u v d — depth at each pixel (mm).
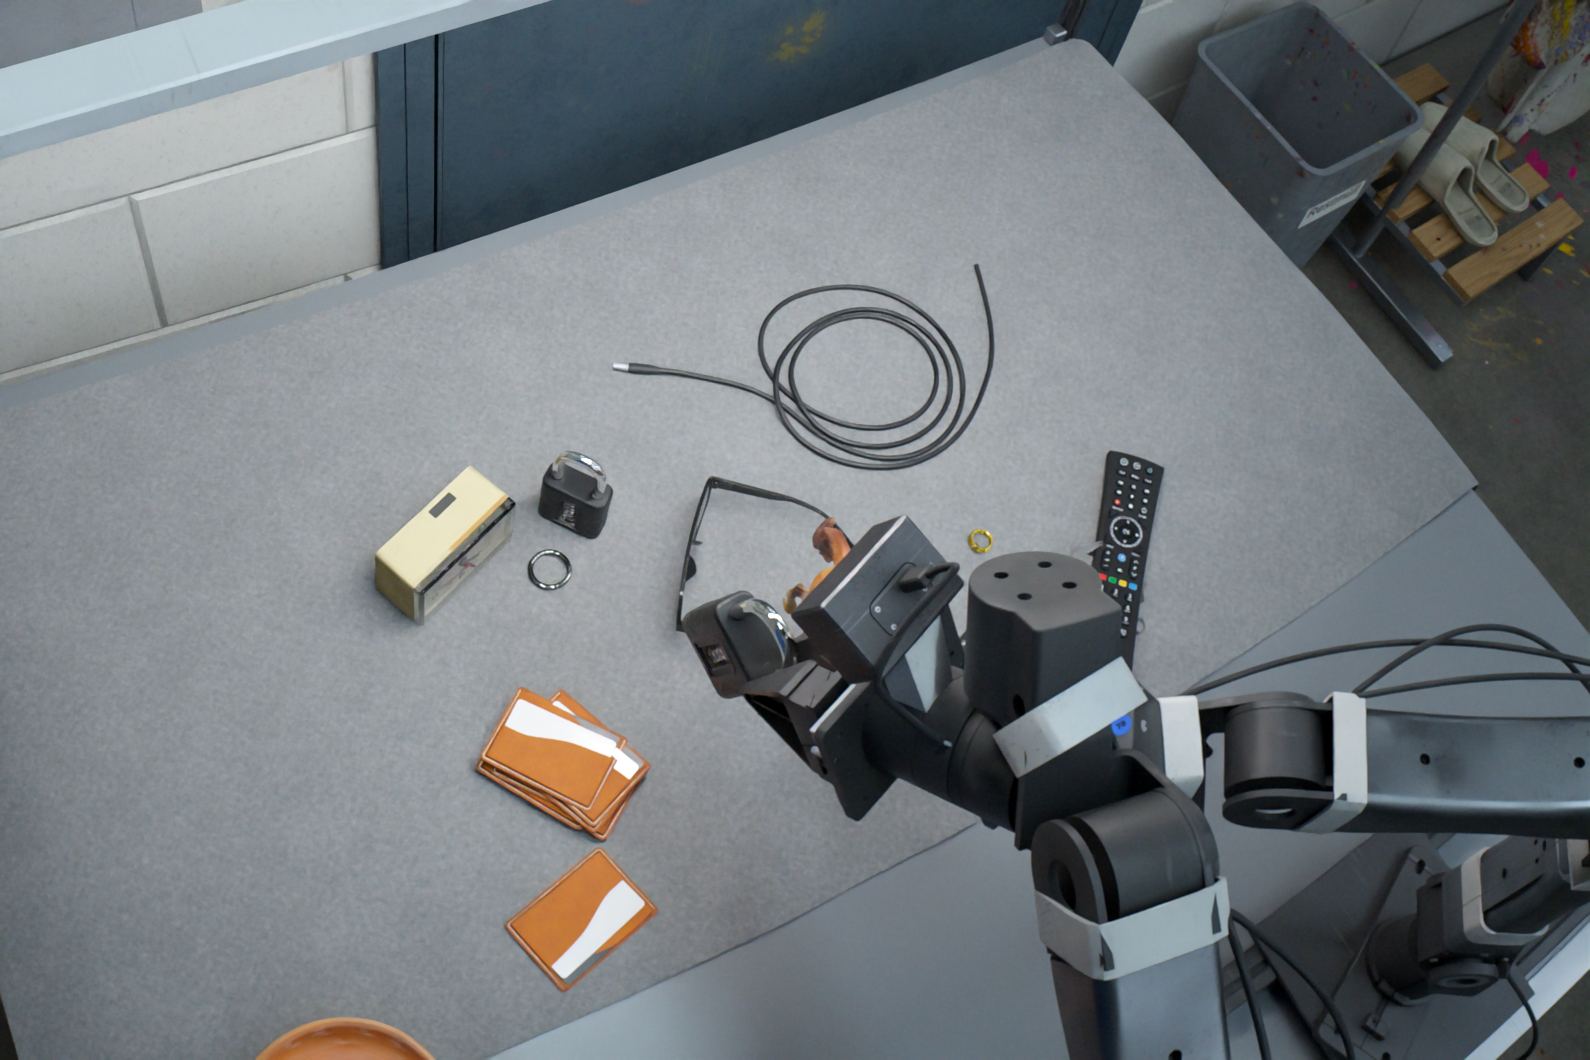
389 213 1617
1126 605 1083
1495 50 1856
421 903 961
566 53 1541
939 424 1251
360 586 1156
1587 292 2151
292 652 1113
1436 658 1034
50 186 1411
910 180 1464
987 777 564
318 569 1168
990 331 1317
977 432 1242
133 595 1149
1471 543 1109
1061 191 1445
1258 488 1175
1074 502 1182
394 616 1136
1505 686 1004
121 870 976
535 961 924
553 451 1248
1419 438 1190
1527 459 1924
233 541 1187
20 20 1178
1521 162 2385
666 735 1053
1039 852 512
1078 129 1506
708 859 977
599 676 1093
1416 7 2475
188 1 1232
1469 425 1984
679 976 915
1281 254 1380
